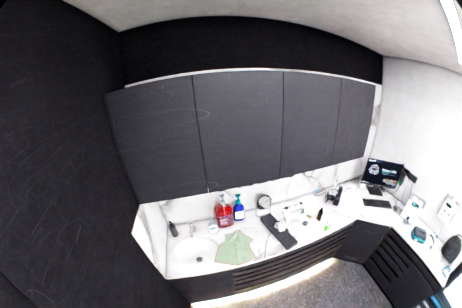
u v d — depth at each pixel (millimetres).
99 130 651
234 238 1450
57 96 336
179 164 978
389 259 1178
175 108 829
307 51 1151
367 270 1557
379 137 1743
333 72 1285
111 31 668
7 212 113
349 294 1369
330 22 839
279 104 952
